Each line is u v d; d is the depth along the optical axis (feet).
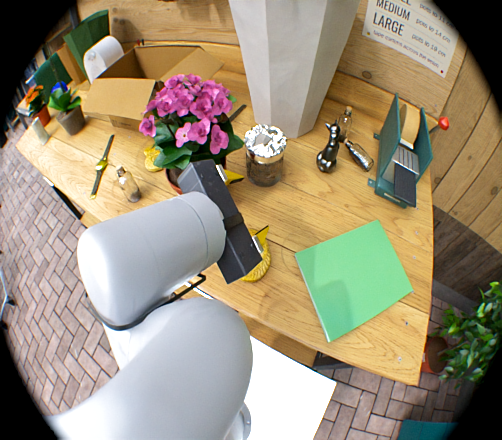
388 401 3.332
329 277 1.440
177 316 0.405
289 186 1.818
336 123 1.679
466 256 2.961
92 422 0.218
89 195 1.808
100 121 2.348
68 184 1.887
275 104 1.781
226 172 1.037
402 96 1.987
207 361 0.377
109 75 1.916
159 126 1.254
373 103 2.185
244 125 2.170
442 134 2.023
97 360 3.662
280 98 1.718
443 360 3.071
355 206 1.735
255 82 1.753
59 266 4.559
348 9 1.114
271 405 1.382
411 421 2.654
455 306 4.045
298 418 1.332
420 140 1.618
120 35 2.849
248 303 1.404
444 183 2.435
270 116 1.909
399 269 1.450
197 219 0.679
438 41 1.303
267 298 1.419
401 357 1.203
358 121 2.255
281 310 1.383
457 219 2.648
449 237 2.963
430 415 3.000
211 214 0.730
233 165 1.921
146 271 0.508
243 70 2.639
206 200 0.752
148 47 2.021
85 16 2.580
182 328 0.385
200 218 0.689
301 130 2.032
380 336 1.281
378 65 1.896
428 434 2.034
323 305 1.358
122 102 1.636
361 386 3.531
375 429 3.100
